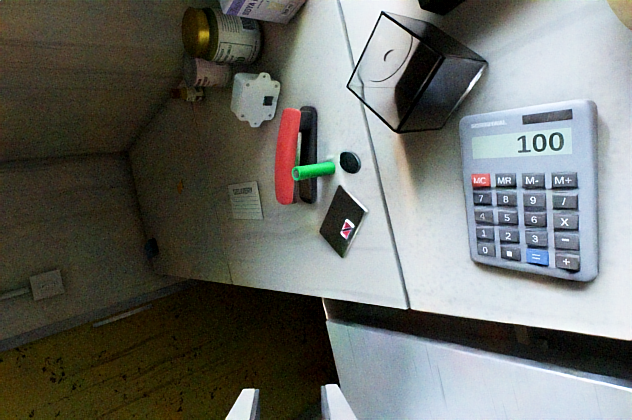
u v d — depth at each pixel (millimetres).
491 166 311
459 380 449
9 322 1166
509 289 335
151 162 1206
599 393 332
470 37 323
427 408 499
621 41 245
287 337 1892
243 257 772
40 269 1235
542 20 278
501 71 307
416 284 419
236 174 731
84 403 1320
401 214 418
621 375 337
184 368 1552
